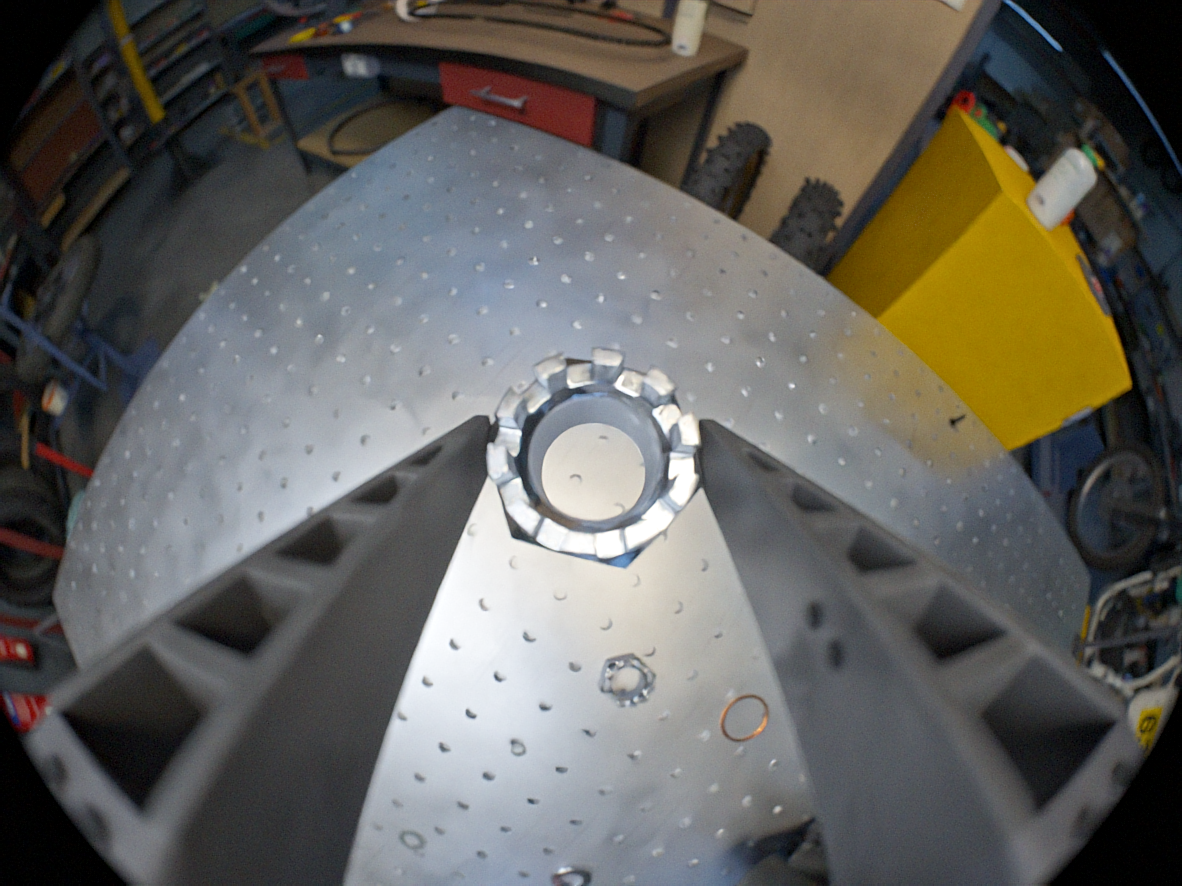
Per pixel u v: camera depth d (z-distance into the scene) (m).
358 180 0.543
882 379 0.492
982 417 0.594
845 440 0.450
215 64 1.691
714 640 0.358
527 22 0.568
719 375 0.462
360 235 0.502
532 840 0.264
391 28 0.705
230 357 0.412
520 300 0.473
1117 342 0.265
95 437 0.975
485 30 0.668
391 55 0.744
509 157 0.578
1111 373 0.276
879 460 0.445
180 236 1.425
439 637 0.337
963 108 0.638
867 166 0.887
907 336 0.619
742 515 0.067
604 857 0.261
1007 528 0.430
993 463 0.470
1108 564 0.630
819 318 0.515
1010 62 1.931
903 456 0.452
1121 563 0.549
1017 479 0.466
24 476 0.430
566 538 0.077
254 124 1.674
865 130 0.797
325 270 0.470
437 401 0.419
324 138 1.407
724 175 0.755
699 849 0.267
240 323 0.431
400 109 1.504
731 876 0.248
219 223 1.460
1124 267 1.439
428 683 0.329
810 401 0.463
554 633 0.350
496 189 0.545
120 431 0.349
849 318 0.524
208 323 0.427
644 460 0.111
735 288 0.514
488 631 0.345
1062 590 0.394
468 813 0.270
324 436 0.392
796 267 0.547
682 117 1.138
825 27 0.601
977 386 0.562
